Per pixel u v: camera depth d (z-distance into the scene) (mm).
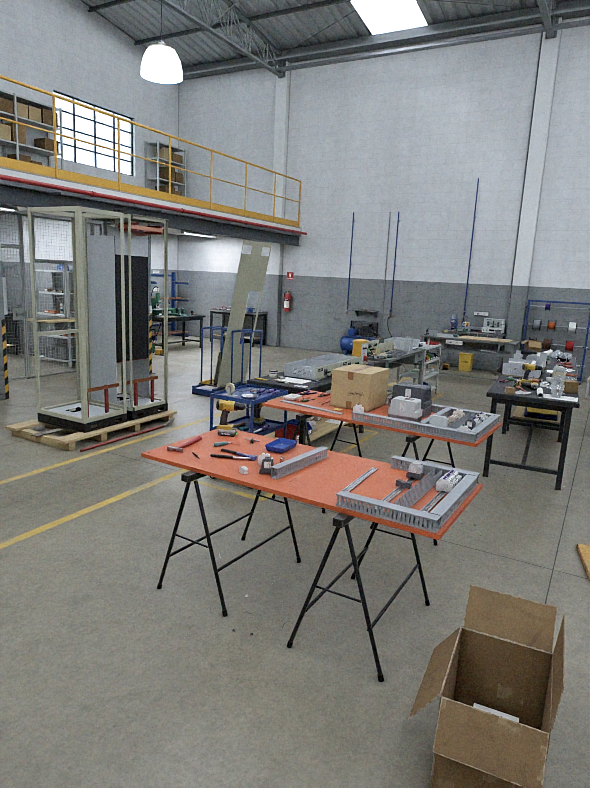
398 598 3356
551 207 11414
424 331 13072
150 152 14809
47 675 2591
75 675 2599
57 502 4486
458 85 11922
